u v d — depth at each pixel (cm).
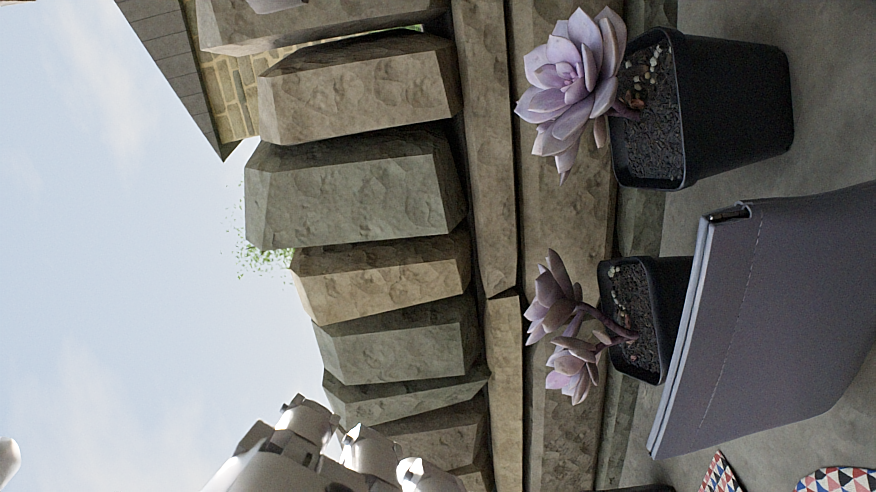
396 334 39.9
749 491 25.9
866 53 14.8
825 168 17.9
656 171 21.7
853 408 17.8
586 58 16.8
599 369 44.1
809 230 12.3
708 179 26.7
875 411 16.7
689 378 15.2
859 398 17.5
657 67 19.8
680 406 16.0
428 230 35.1
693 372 15.1
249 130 403.5
